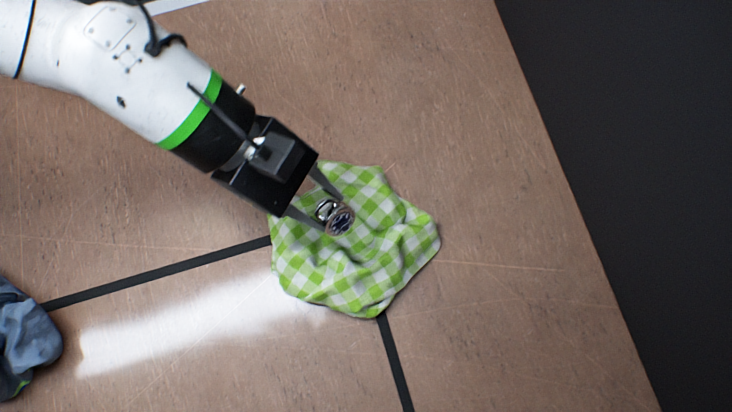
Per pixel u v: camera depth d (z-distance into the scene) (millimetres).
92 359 842
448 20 971
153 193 903
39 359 782
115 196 903
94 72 495
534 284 860
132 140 926
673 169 616
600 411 814
